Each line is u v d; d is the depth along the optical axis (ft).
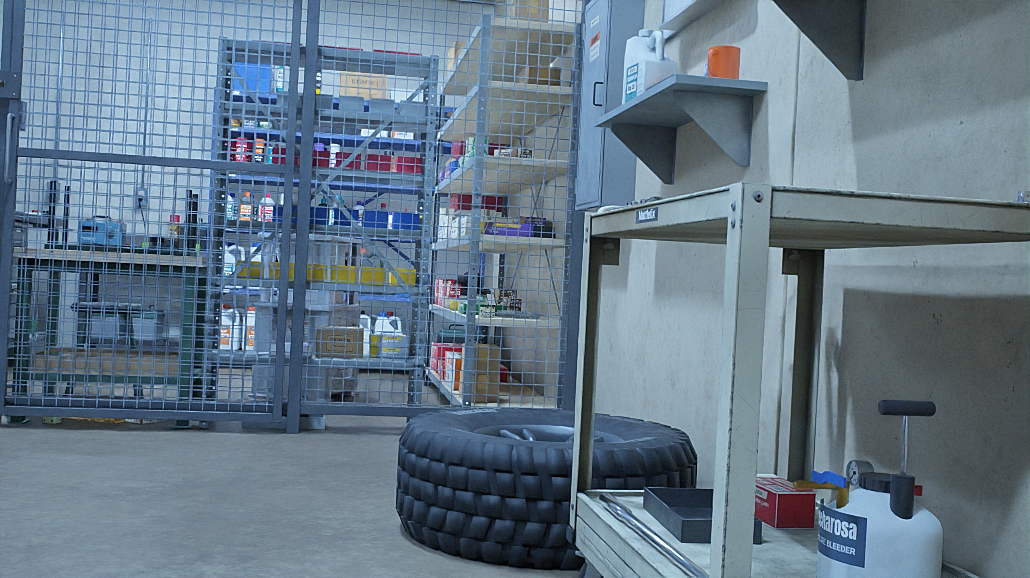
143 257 13.219
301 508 9.460
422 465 8.260
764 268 4.174
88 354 13.282
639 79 10.287
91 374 13.118
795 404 7.002
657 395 10.774
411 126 14.445
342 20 23.369
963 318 5.619
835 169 7.155
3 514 8.684
